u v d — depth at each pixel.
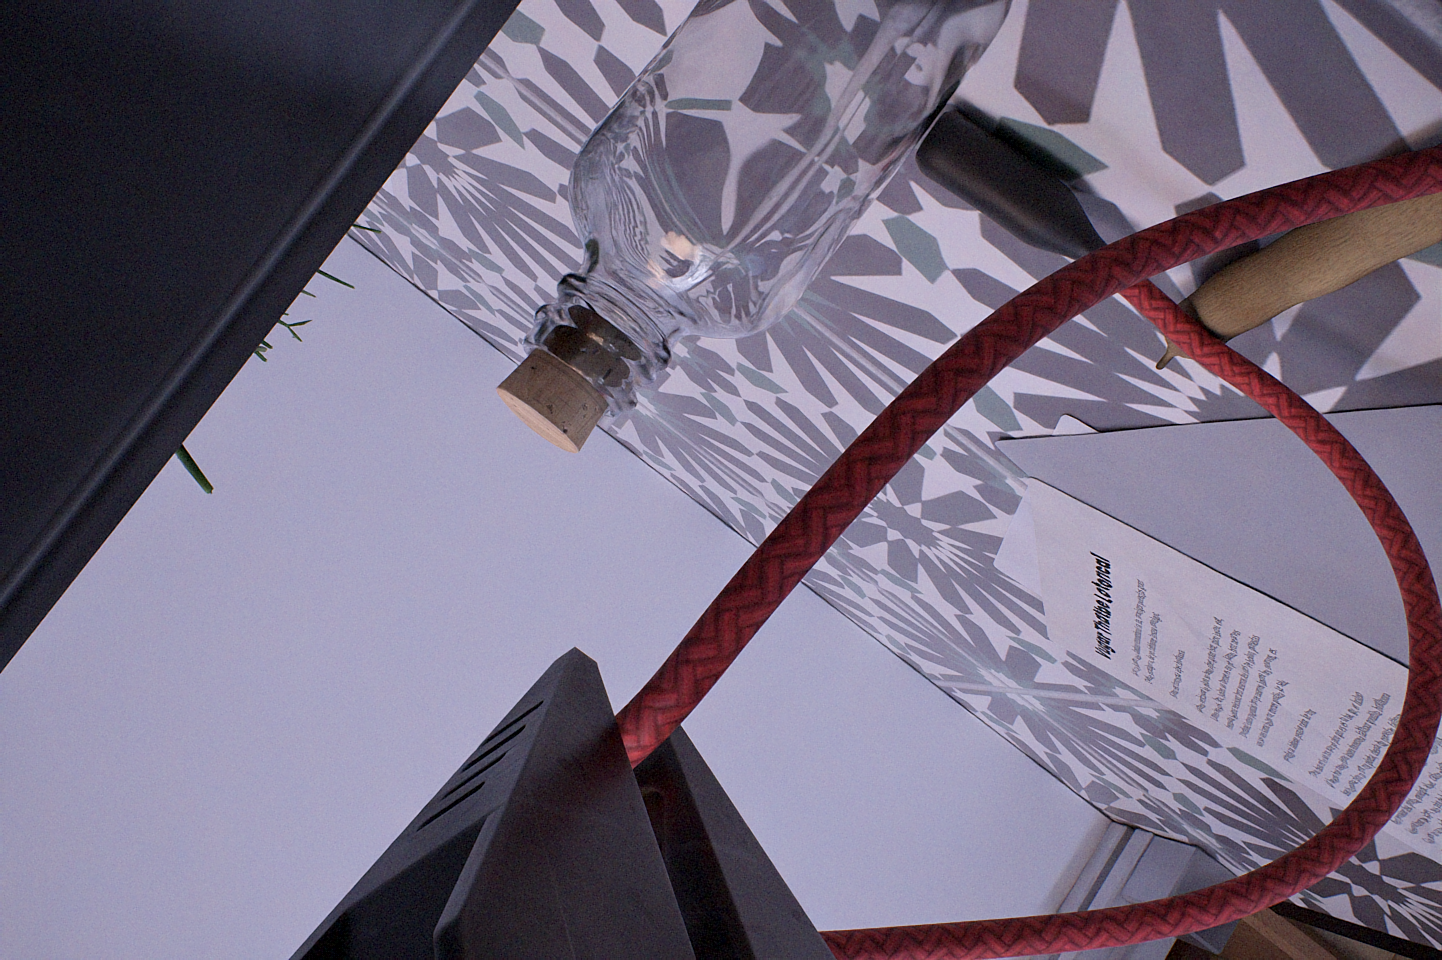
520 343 0.640
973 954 0.190
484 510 0.671
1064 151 0.241
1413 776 0.202
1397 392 0.241
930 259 0.306
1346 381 0.248
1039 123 0.239
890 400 0.397
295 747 0.641
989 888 0.701
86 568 0.632
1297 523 0.304
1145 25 0.203
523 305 0.575
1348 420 0.257
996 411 0.356
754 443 0.530
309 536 0.653
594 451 0.686
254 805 0.635
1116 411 0.313
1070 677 0.532
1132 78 0.214
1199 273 0.247
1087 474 0.351
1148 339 0.278
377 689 0.651
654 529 0.688
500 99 0.390
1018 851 0.706
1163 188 0.233
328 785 0.642
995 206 0.244
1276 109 0.201
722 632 0.125
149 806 0.626
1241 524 0.321
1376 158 0.197
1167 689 0.465
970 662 0.617
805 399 0.445
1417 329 0.224
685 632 0.685
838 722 0.695
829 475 0.126
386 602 0.657
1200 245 0.146
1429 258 0.208
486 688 0.662
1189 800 0.580
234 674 0.640
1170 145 0.222
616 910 0.098
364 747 0.647
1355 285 0.224
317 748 0.643
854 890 0.687
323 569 0.653
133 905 0.620
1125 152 0.231
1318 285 0.209
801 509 0.126
